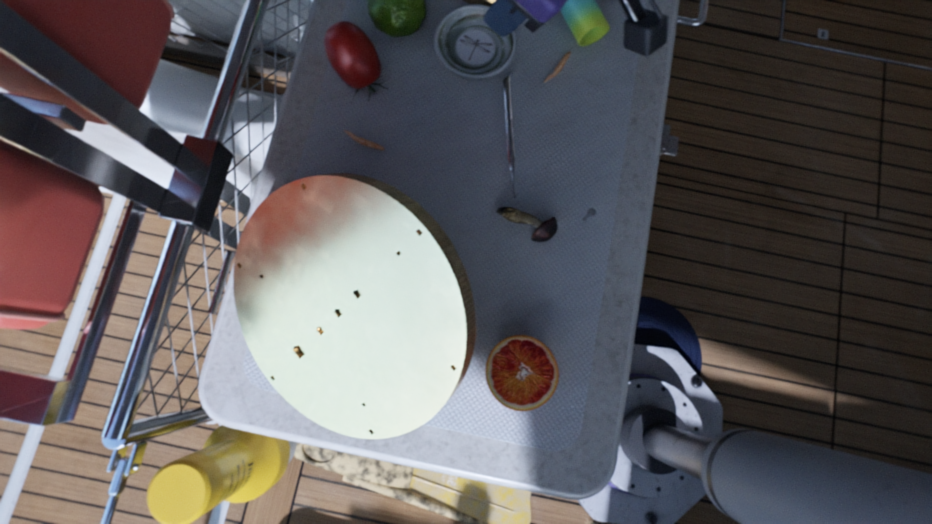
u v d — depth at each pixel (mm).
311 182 485
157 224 1485
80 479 1344
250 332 554
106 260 1460
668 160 1309
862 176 1319
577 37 652
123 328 1424
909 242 1287
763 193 1300
